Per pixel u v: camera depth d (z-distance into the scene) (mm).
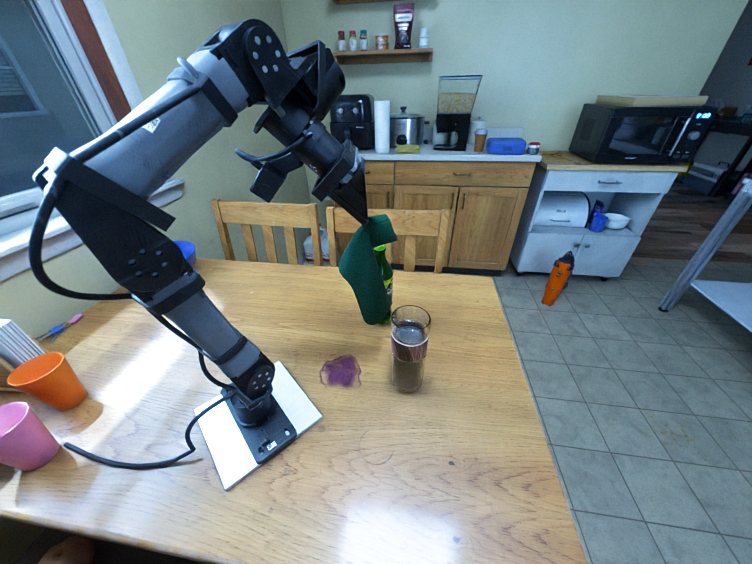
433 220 963
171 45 1073
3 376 580
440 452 490
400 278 929
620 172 1698
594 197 2185
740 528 973
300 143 374
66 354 690
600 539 957
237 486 455
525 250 2067
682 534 963
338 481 457
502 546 389
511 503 429
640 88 1800
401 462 478
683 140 1565
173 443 512
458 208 1921
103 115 924
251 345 450
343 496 440
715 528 974
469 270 2269
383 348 685
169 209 1114
